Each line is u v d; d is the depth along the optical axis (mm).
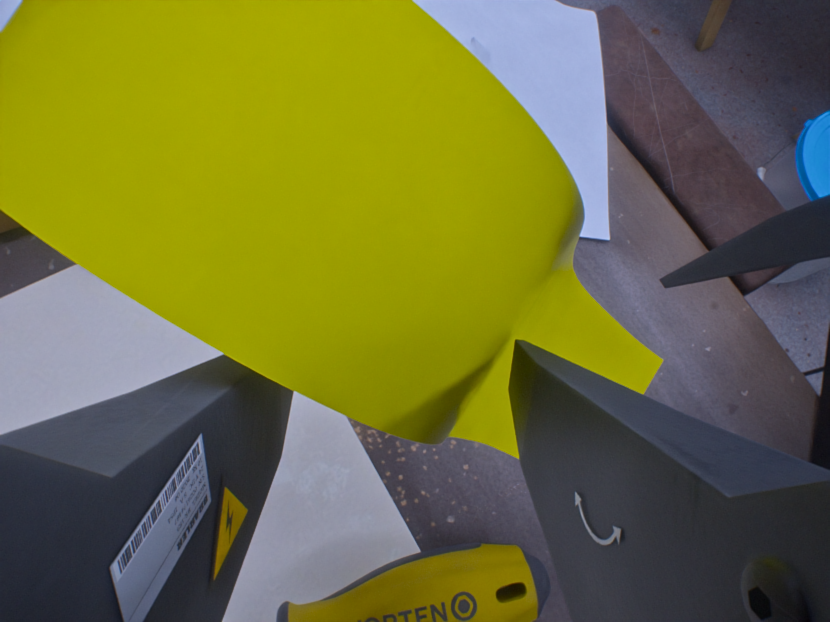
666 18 1528
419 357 78
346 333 70
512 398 104
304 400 269
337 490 259
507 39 330
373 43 65
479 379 96
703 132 344
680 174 334
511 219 79
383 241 69
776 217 73
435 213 71
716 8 1405
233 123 64
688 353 298
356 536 254
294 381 69
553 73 339
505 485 269
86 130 64
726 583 51
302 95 64
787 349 1272
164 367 268
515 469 272
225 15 64
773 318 1292
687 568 56
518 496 268
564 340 146
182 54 64
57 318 270
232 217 64
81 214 63
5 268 278
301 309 67
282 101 64
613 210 319
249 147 64
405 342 75
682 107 348
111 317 273
